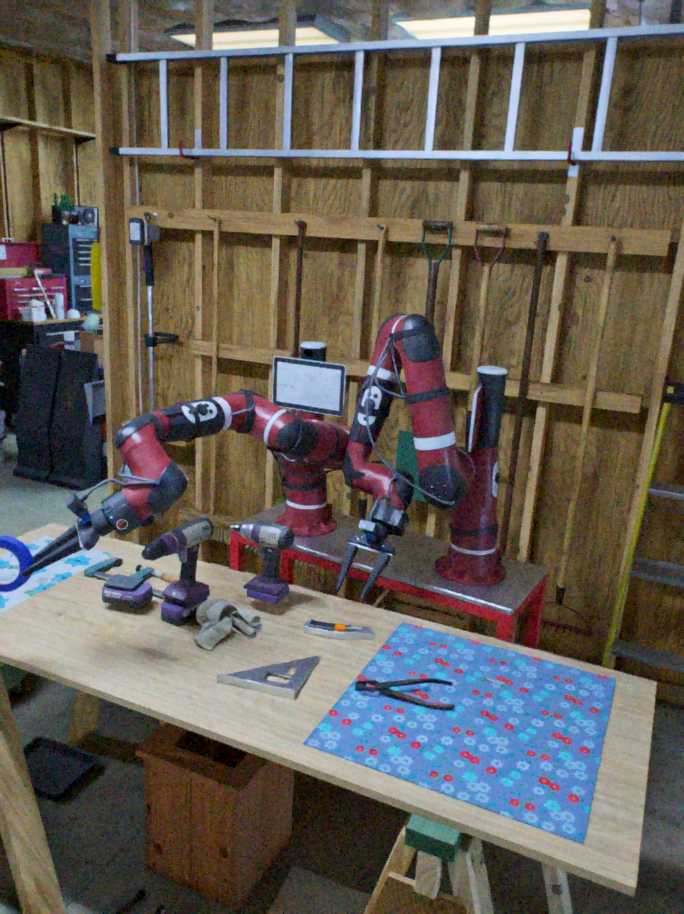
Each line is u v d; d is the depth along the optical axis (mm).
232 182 3425
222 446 3792
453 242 2944
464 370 3176
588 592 3176
